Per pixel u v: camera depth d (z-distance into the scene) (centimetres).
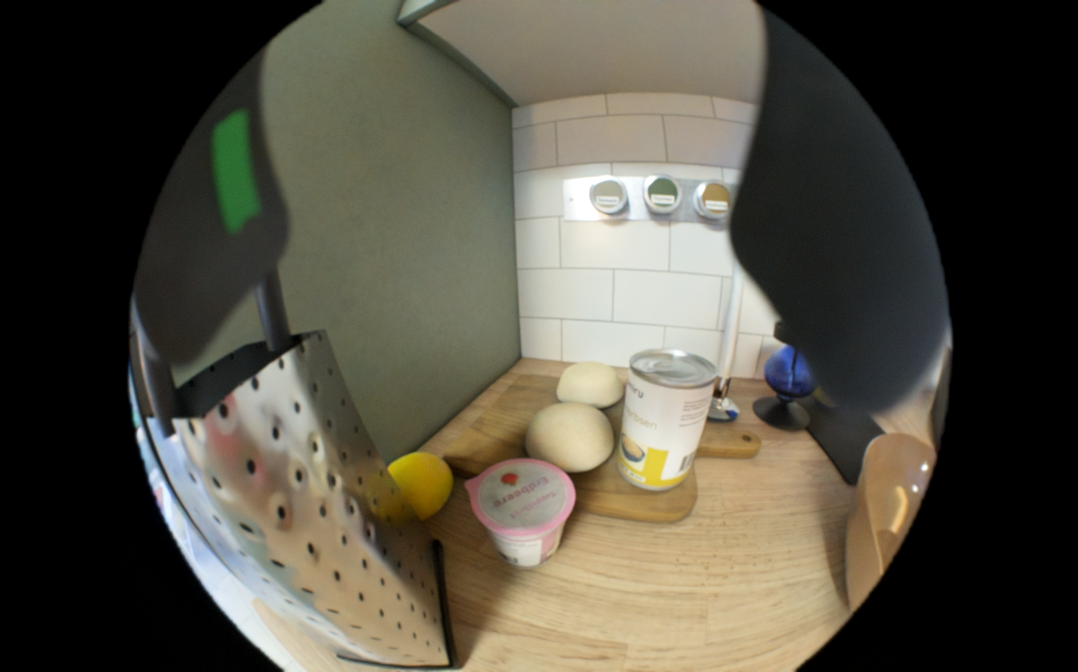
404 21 12.3
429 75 21.0
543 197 46.2
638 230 42.7
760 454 24.4
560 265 49.7
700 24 11.5
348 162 16.8
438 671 7.6
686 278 42.5
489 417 33.8
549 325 54.5
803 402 31.8
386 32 12.1
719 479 22.5
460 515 21.1
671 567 14.8
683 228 39.8
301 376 7.4
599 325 51.0
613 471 23.9
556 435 22.8
